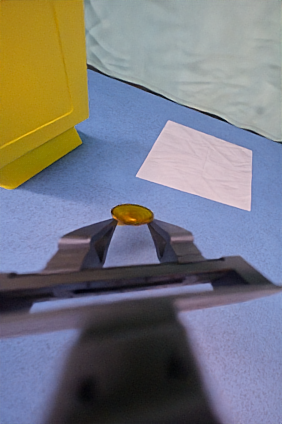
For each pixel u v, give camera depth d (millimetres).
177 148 268
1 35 59
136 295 153
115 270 54
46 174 187
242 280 54
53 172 190
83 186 192
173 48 252
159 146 257
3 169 143
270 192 280
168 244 77
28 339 121
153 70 296
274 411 140
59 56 84
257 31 211
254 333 165
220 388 137
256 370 151
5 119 86
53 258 57
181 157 261
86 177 199
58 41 78
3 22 57
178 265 59
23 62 72
